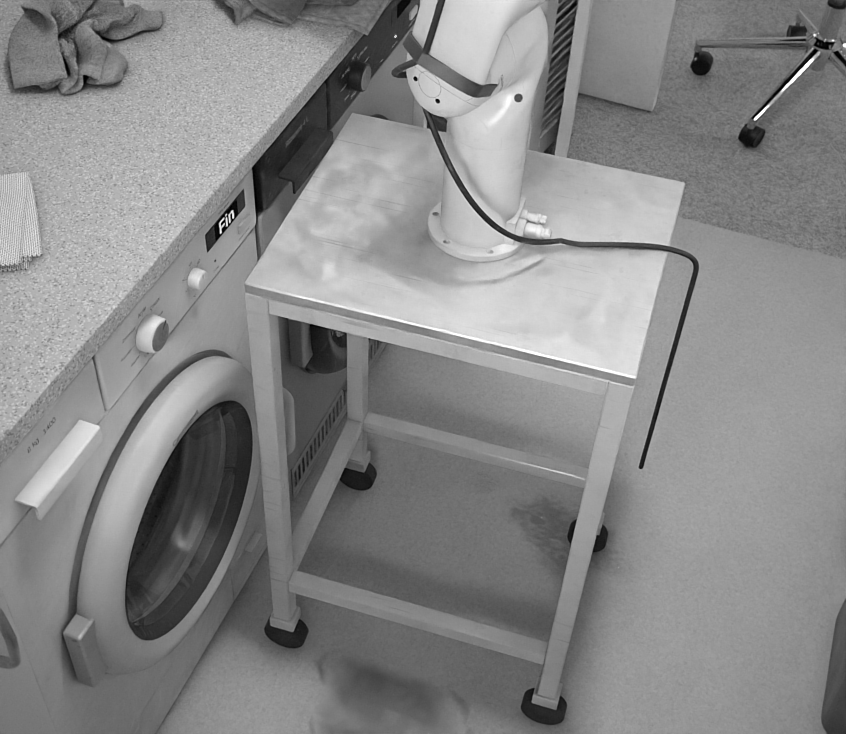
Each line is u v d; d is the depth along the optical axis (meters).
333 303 1.357
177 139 1.444
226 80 1.541
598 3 2.978
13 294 1.236
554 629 1.683
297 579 1.818
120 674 1.550
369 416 2.062
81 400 1.284
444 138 1.599
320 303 1.360
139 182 1.380
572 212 1.496
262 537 2.046
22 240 1.284
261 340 1.436
